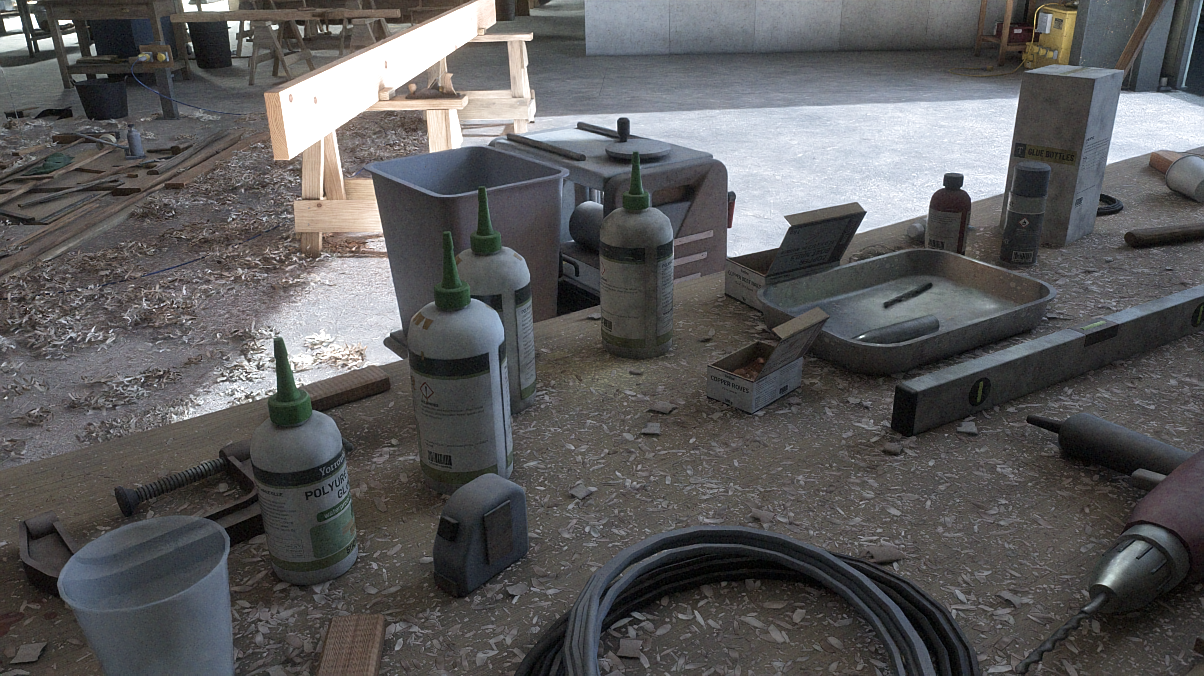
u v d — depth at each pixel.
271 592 0.769
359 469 0.941
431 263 1.817
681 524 0.843
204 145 6.734
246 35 12.104
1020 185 1.393
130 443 1.003
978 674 0.654
